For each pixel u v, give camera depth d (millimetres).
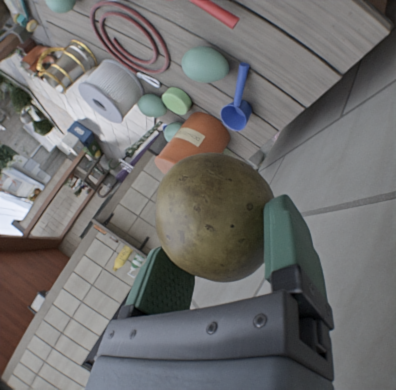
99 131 3810
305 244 100
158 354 82
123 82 558
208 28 336
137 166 1866
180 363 73
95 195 7004
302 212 326
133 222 1794
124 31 436
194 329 81
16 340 2056
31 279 3673
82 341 1575
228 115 464
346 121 350
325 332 80
